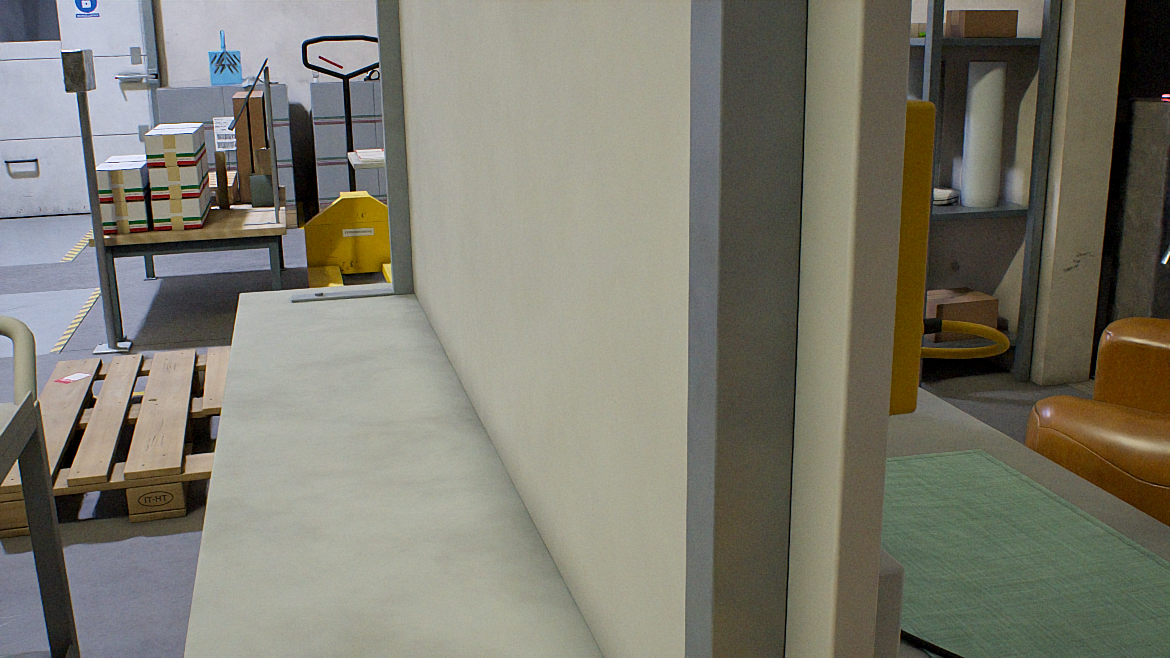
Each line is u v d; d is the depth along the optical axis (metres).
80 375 3.751
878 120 0.340
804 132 0.372
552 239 0.754
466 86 1.058
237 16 8.178
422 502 0.955
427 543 0.878
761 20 0.359
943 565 0.824
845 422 0.364
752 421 0.395
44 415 3.355
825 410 0.374
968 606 0.765
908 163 0.407
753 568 0.410
